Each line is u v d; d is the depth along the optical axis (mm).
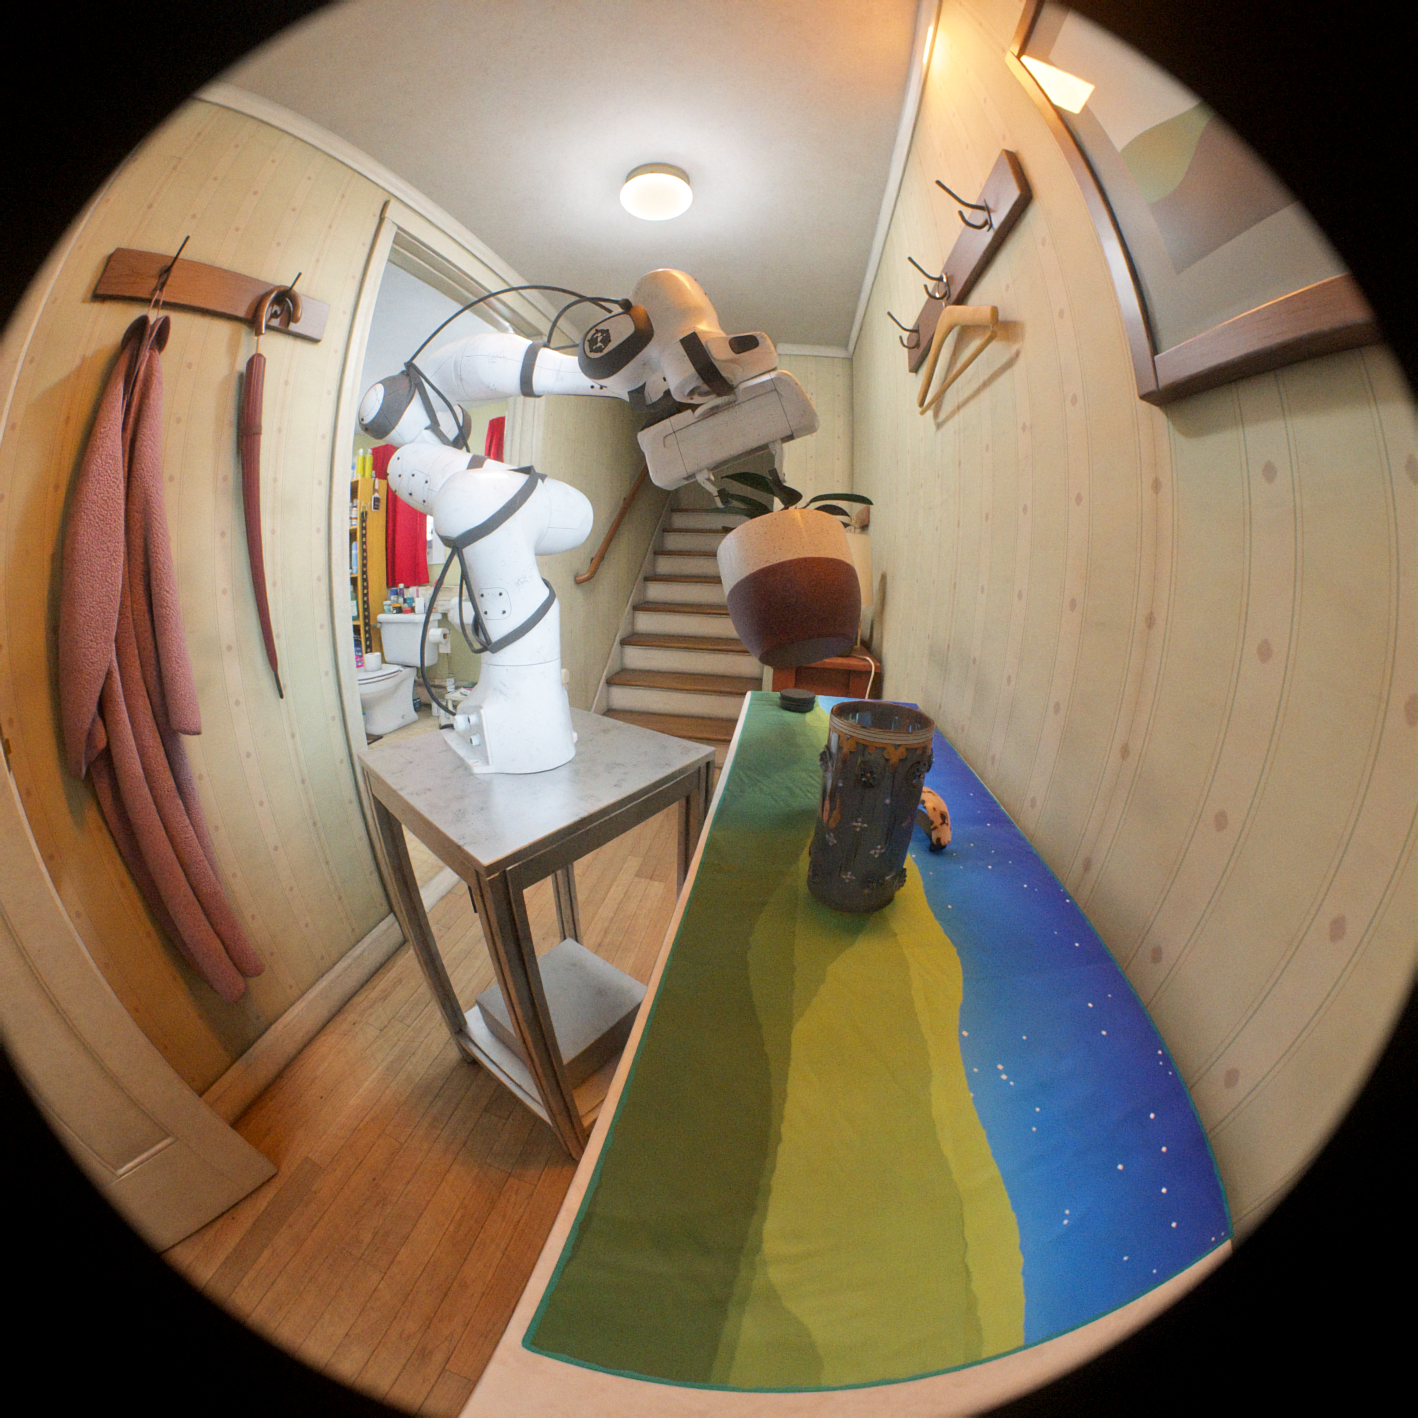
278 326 523
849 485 2081
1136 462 257
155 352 262
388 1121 587
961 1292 54
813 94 430
